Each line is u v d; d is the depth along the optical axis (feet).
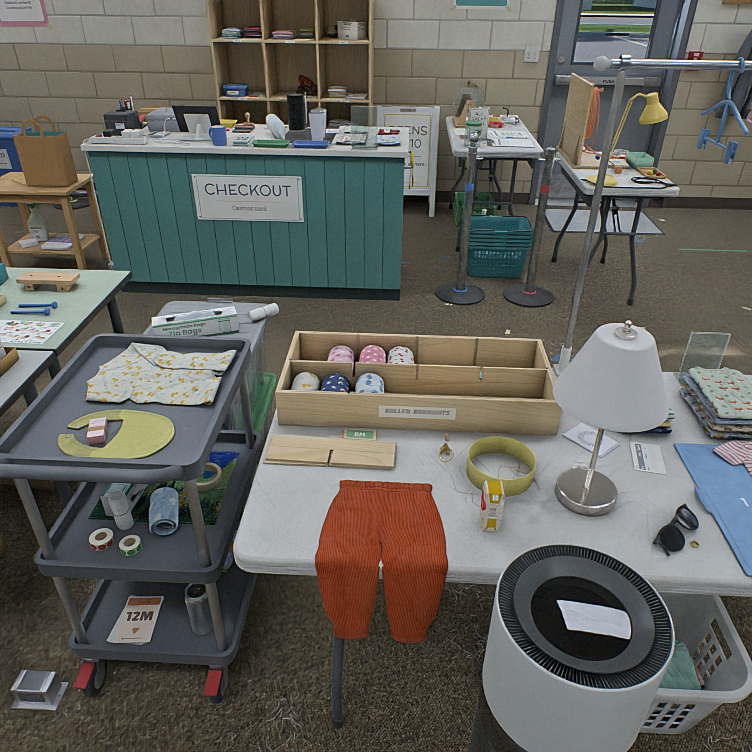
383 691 5.776
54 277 7.328
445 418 5.073
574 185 12.484
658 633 2.796
